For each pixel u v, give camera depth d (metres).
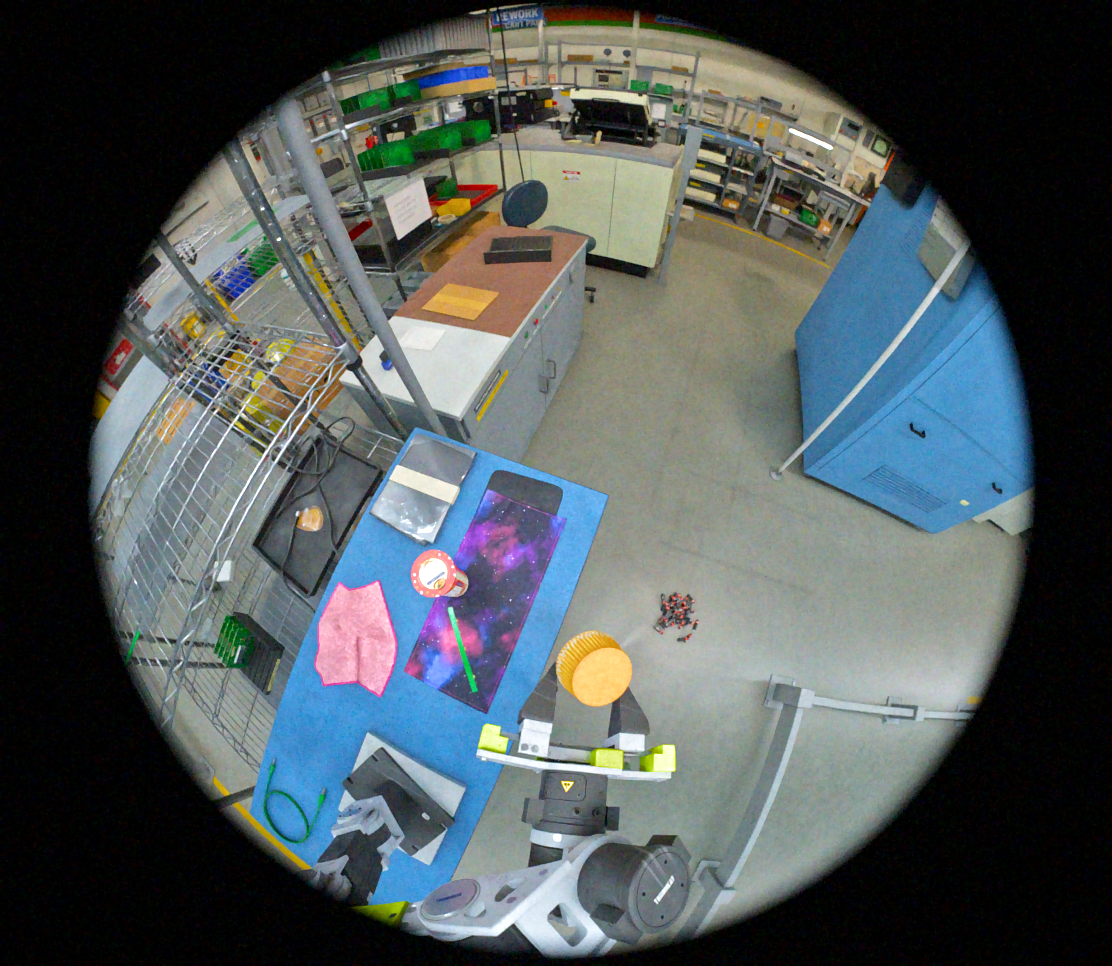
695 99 3.367
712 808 0.936
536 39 2.930
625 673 0.245
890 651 1.150
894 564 1.351
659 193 1.634
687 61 2.752
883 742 0.941
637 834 0.906
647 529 1.479
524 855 0.865
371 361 0.947
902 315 0.842
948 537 1.392
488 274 1.132
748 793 0.949
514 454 1.423
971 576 1.255
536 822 0.165
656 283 2.277
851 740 0.984
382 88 0.789
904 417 0.917
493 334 0.978
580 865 0.122
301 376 1.235
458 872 0.805
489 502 0.616
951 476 0.959
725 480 1.580
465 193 1.729
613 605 1.340
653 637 1.279
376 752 0.401
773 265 2.584
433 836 0.341
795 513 1.500
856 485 1.375
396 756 0.408
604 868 0.114
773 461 1.628
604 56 3.071
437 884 0.307
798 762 0.983
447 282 1.118
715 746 1.064
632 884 0.095
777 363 1.952
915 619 1.202
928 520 1.262
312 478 0.811
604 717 1.143
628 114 1.415
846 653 1.181
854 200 1.987
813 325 1.689
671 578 1.383
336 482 0.806
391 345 0.559
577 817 0.164
